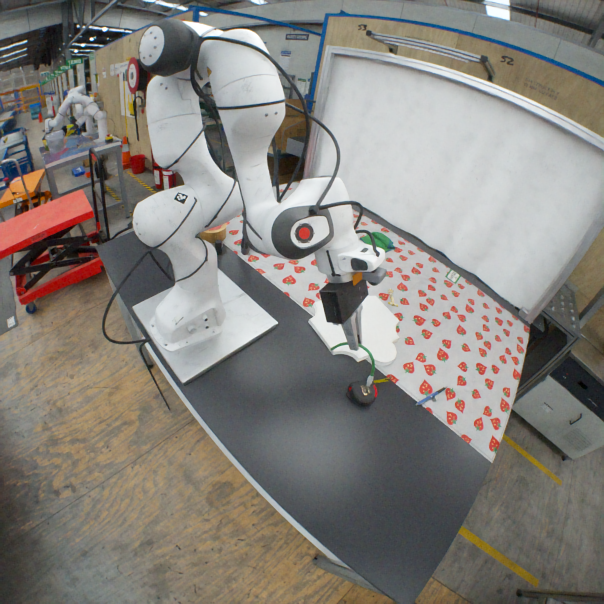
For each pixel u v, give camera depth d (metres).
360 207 0.473
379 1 2.722
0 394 1.160
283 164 2.576
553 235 0.854
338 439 0.615
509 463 1.377
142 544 0.894
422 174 1.183
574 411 1.204
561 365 1.222
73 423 1.216
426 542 0.443
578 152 0.640
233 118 0.364
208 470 1.236
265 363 0.737
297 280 0.988
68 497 0.934
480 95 0.812
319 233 0.451
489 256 1.139
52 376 1.368
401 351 0.829
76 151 1.906
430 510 0.498
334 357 0.783
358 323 0.611
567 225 0.789
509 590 0.792
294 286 0.964
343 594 0.859
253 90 0.335
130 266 0.920
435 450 0.610
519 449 1.449
